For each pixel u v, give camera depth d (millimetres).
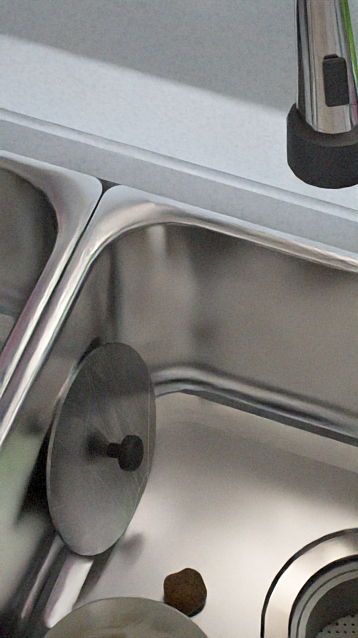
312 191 1091
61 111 1118
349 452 1212
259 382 1210
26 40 1078
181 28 1081
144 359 1208
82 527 1126
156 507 1196
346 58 865
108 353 1133
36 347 1043
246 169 1097
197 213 1094
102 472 1139
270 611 1159
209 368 1219
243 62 1066
